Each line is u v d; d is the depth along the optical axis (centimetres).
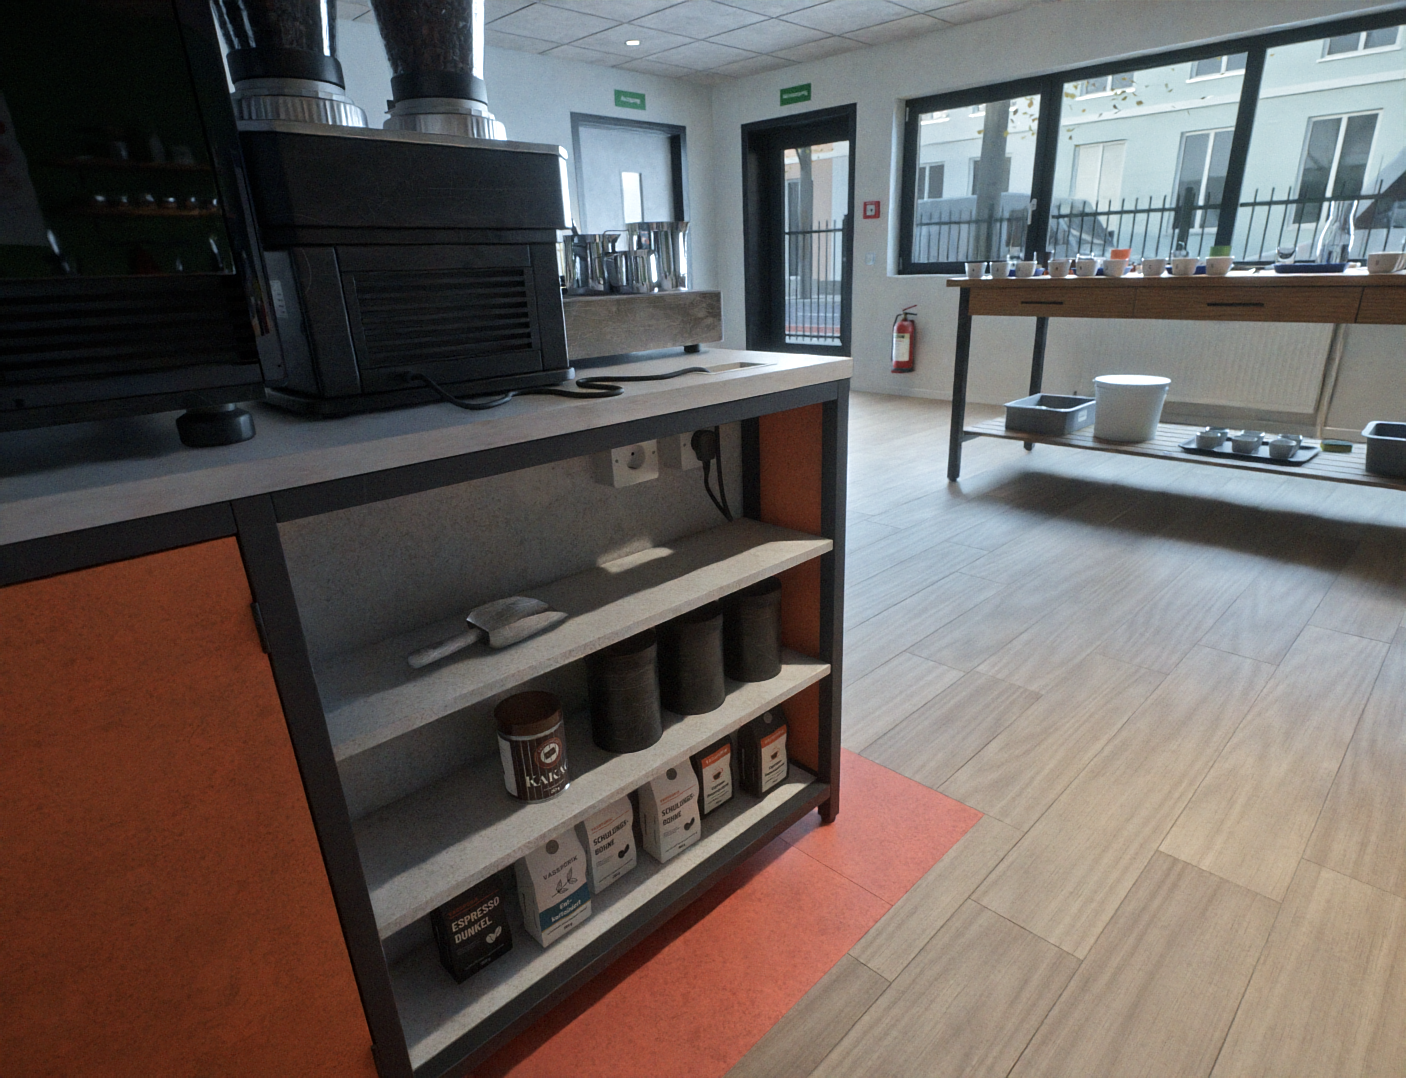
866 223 588.9
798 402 112.7
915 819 148.6
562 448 86.0
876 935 123.4
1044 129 498.2
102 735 61.7
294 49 76.4
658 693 114.0
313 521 88.7
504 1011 102.0
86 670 60.0
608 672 108.1
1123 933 122.3
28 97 55.2
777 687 128.8
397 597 97.9
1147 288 292.2
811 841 143.8
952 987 114.2
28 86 55.1
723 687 124.2
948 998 112.6
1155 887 131.0
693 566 118.1
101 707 61.3
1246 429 455.6
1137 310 296.6
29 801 59.4
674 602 105.7
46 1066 64.2
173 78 60.5
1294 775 157.5
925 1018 109.7
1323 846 138.7
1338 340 416.5
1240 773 158.7
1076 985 113.9
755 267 682.3
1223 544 281.4
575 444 87.1
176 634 63.8
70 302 59.8
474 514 102.8
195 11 60.4
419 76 86.6
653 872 124.5
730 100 643.3
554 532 112.5
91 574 58.9
